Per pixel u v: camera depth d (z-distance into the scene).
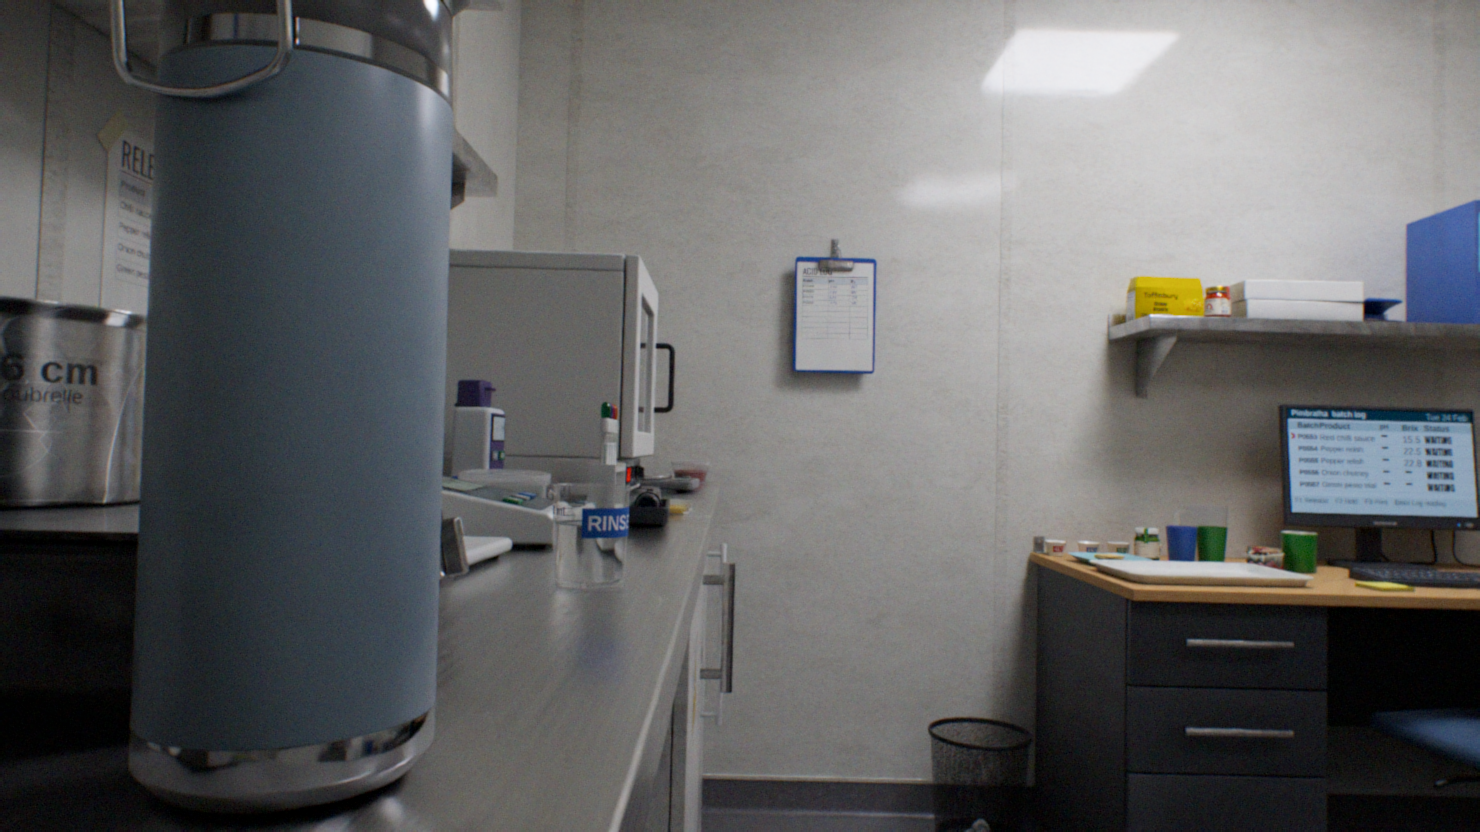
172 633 0.250
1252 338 2.606
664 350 2.721
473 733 0.332
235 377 0.249
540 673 0.420
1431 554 2.727
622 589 0.669
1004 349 2.731
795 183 2.743
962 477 2.719
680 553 0.901
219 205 0.251
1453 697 2.613
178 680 0.249
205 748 0.246
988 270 2.740
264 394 0.250
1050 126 2.757
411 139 0.274
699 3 2.758
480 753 0.311
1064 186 2.751
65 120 0.907
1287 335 2.525
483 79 2.370
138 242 1.023
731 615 1.670
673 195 2.737
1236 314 2.550
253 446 0.249
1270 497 2.727
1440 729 2.003
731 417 2.717
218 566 0.248
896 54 2.759
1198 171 2.758
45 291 0.887
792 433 2.717
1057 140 2.756
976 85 2.759
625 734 0.335
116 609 0.326
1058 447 2.725
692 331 2.724
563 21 2.751
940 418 2.724
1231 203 2.755
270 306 0.251
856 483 2.714
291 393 0.252
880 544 2.709
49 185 0.888
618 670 0.430
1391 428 2.532
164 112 0.261
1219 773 2.042
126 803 0.262
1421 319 2.673
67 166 0.911
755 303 2.729
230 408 0.249
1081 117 2.759
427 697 0.285
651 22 2.754
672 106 2.746
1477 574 2.249
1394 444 2.527
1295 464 2.517
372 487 0.263
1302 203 2.758
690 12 2.756
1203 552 2.447
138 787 0.274
